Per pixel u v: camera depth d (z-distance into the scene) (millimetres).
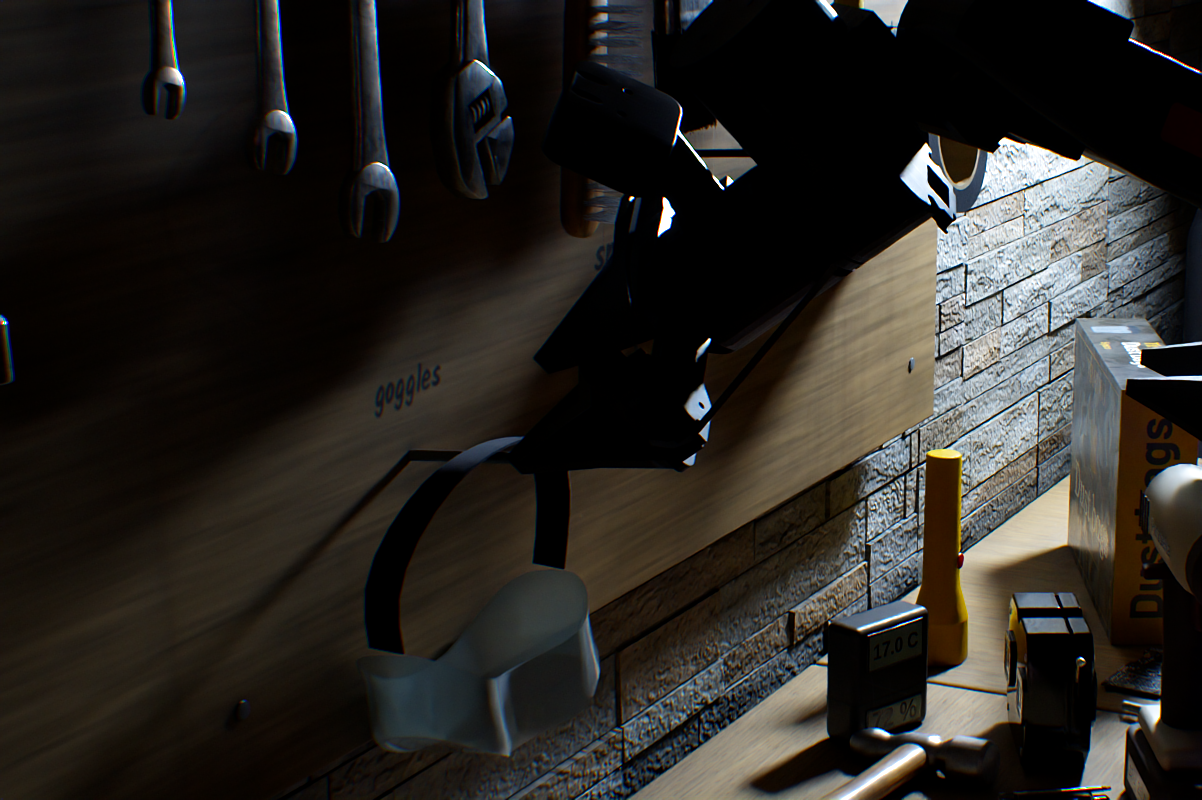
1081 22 923
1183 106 953
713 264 930
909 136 942
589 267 1338
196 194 1005
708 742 1584
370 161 1050
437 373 1202
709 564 1612
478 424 1244
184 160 995
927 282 1825
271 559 1083
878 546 1883
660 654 1552
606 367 907
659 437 911
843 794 1447
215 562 1043
